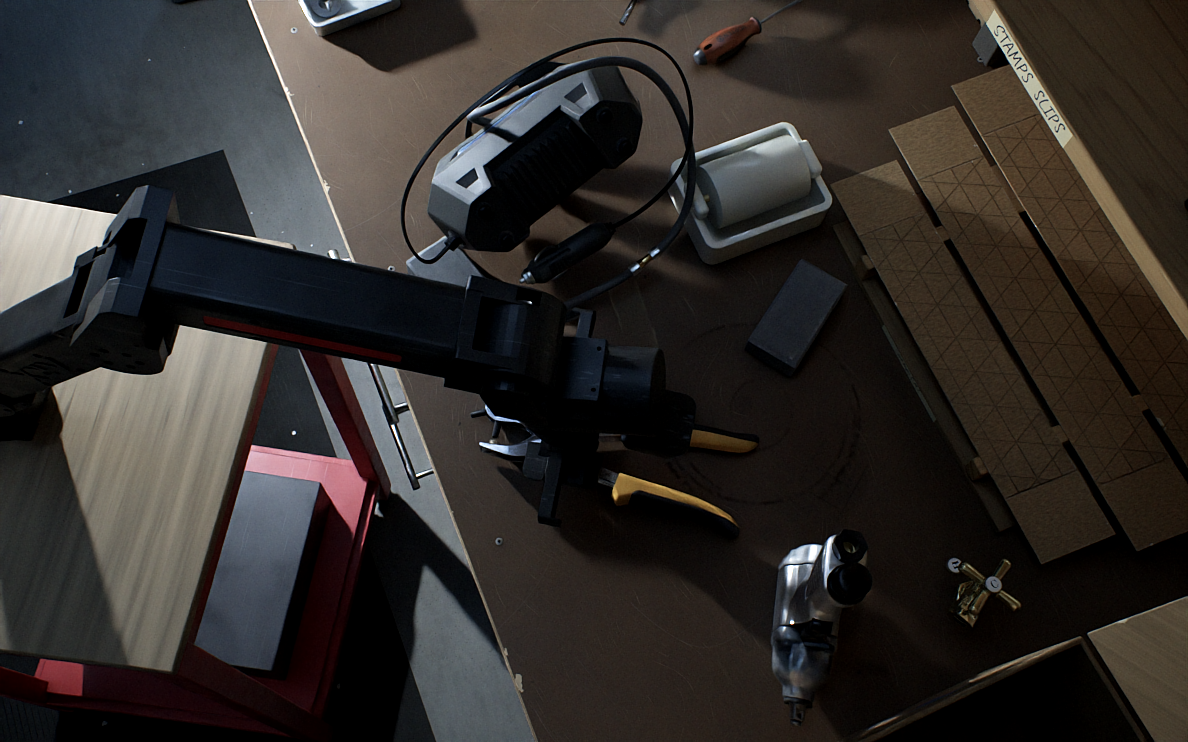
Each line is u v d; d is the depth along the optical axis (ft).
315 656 5.817
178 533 3.568
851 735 3.364
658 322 3.837
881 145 4.098
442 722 6.214
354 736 6.169
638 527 3.600
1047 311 3.778
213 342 3.780
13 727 6.133
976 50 4.236
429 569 6.481
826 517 3.636
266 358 3.797
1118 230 2.579
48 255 3.858
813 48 4.223
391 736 6.173
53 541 3.548
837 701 3.451
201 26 7.608
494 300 2.630
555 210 3.962
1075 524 3.544
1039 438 3.632
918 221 3.871
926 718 3.434
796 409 3.753
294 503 5.735
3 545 3.540
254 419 3.795
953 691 3.040
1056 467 3.602
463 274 3.776
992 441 3.622
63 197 7.156
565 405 2.826
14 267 3.839
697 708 3.426
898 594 3.565
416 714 6.219
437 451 3.656
